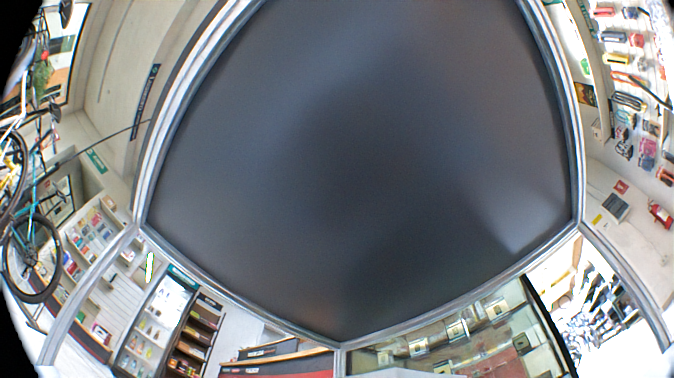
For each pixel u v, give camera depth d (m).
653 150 0.606
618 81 0.780
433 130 0.383
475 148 0.399
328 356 1.018
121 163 2.275
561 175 0.429
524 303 0.901
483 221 0.502
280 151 0.402
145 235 0.486
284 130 0.381
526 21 0.245
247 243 0.534
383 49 0.308
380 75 0.332
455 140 0.392
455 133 0.384
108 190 2.076
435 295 0.675
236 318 3.001
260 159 0.410
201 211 0.479
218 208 0.473
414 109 0.363
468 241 0.537
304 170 0.425
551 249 0.534
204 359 2.037
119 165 2.290
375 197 0.459
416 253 0.553
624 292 1.543
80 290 0.193
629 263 0.907
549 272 4.440
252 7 0.245
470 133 0.383
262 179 0.434
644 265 0.699
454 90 0.341
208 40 0.254
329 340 0.864
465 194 0.458
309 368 1.028
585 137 1.899
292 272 0.593
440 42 0.296
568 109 0.303
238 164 0.414
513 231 0.527
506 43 0.281
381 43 0.303
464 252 0.560
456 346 0.721
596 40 0.782
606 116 1.214
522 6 0.222
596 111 1.409
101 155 2.091
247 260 0.571
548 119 0.353
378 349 2.895
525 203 0.475
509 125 0.369
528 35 0.263
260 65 0.315
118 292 1.545
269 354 1.357
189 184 0.436
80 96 1.509
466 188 0.449
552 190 0.454
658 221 0.664
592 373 0.738
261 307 0.720
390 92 0.348
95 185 2.751
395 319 0.761
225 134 0.378
